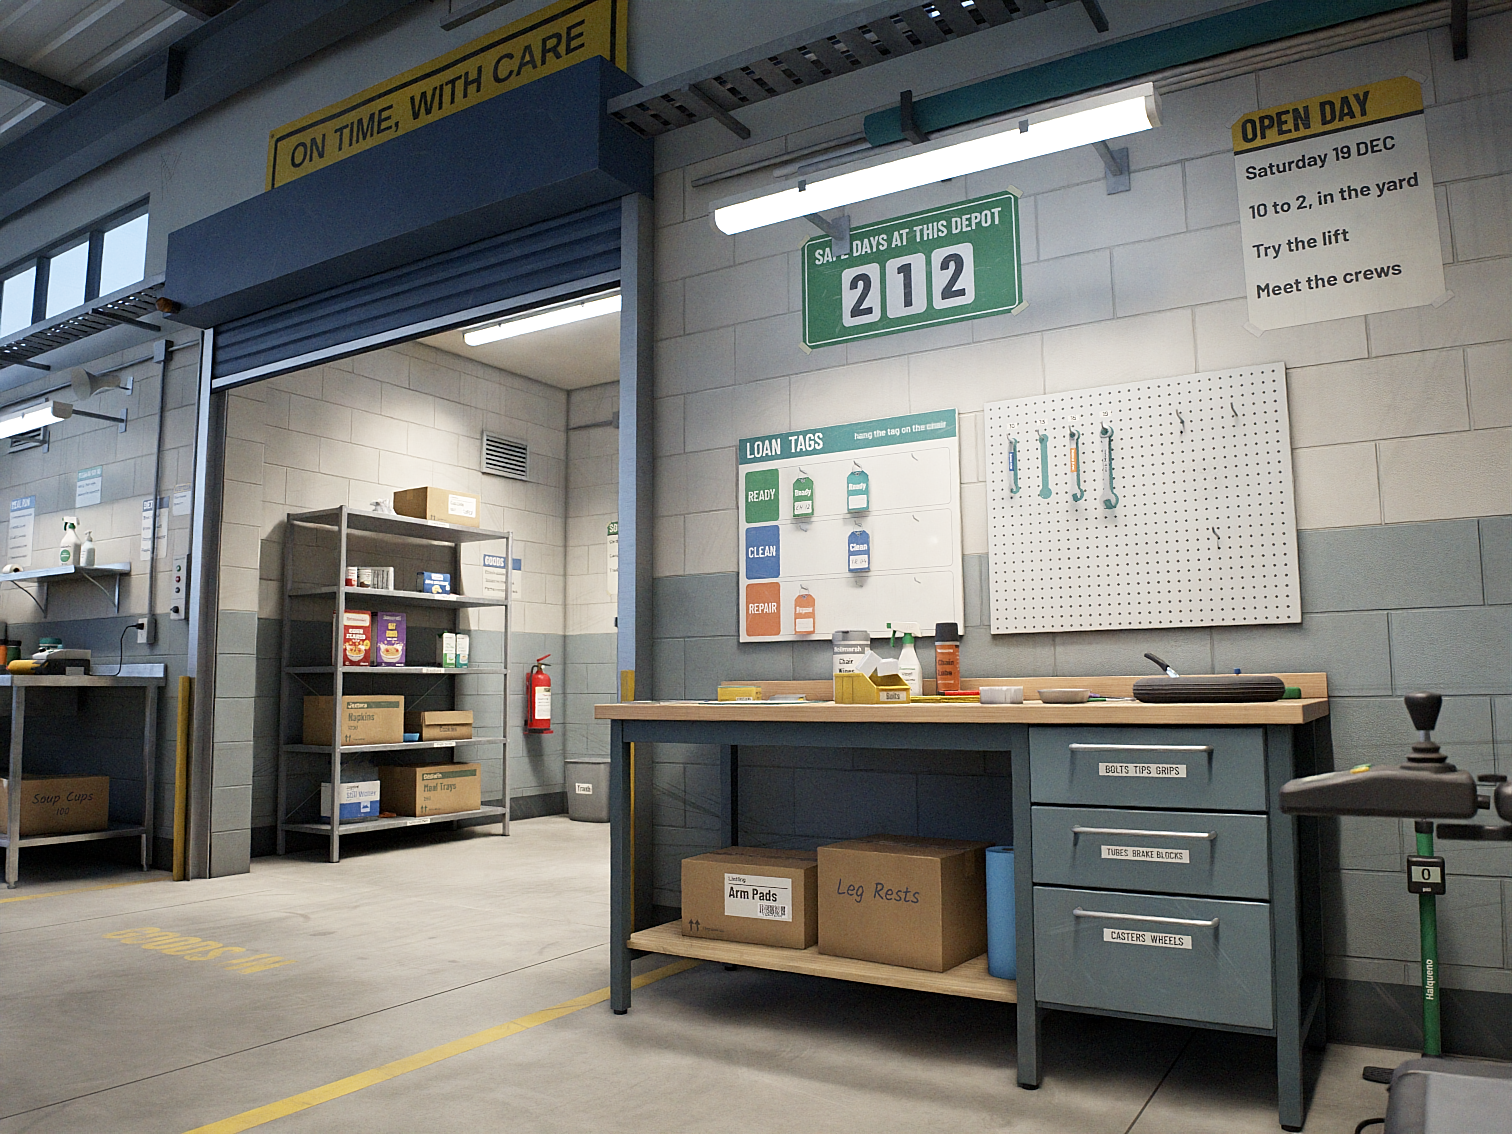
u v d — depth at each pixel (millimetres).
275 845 5519
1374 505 2532
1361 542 2541
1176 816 2132
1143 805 2167
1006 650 2977
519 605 7144
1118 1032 2611
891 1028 2683
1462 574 2424
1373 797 997
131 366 5527
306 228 4314
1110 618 2823
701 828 3444
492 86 4337
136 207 5866
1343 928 2487
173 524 5180
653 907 3514
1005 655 2977
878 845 2729
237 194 5291
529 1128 2070
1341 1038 2466
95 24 5317
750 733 2682
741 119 3702
